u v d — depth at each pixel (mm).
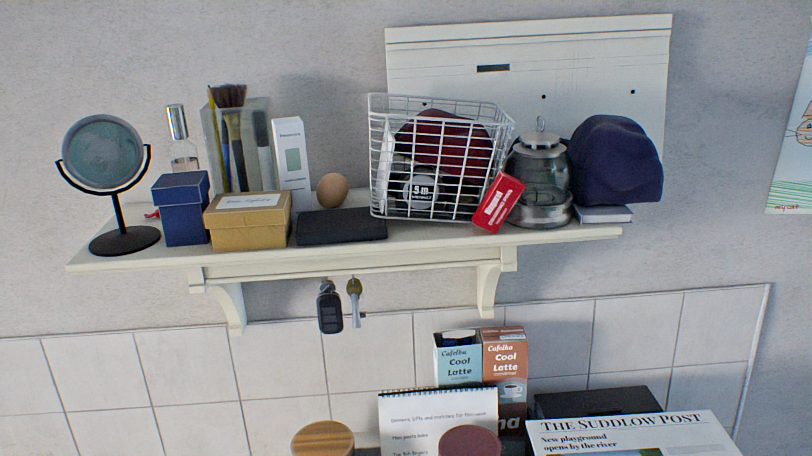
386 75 871
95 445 1094
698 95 907
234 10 825
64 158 716
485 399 1006
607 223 762
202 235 762
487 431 988
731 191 972
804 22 872
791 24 872
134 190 917
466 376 1001
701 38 874
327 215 789
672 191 967
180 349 1023
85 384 1041
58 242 944
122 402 1060
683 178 959
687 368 1098
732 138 937
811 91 913
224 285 885
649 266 1019
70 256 954
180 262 739
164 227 753
